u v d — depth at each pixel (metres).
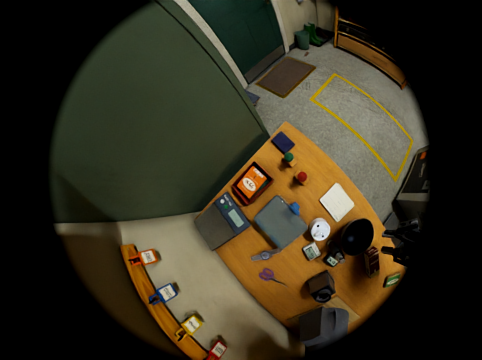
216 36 0.753
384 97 0.649
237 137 0.391
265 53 1.217
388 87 0.581
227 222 0.450
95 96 0.073
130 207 0.272
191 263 0.369
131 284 0.161
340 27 0.533
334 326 0.132
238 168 0.567
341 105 0.974
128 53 0.069
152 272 0.238
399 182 0.575
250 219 0.453
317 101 1.114
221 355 0.092
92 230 0.165
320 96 1.097
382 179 0.707
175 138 0.244
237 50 1.020
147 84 0.125
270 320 0.296
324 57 1.049
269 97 1.398
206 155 0.359
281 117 1.303
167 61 0.118
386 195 0.661
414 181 0.356
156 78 0.128
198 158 0.345
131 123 0.150
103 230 0.198
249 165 0.440
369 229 0.212
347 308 0.180
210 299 0.284
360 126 0.864
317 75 1.112
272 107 1.366
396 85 0.485
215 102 0.241
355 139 0.895
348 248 0.243
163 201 0.370
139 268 0.209
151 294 0.174
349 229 0.278
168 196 0.372
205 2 0.379
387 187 0.664
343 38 0.671
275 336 0.217
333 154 1.009
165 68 0.125
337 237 0.300
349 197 0.303
